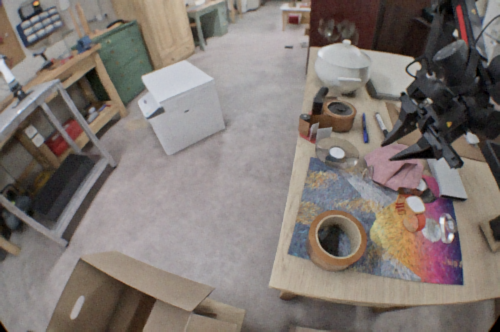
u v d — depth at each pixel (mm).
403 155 297
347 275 319
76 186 1330
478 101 207
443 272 278
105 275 576
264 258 1085
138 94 2604
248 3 6037
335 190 441
